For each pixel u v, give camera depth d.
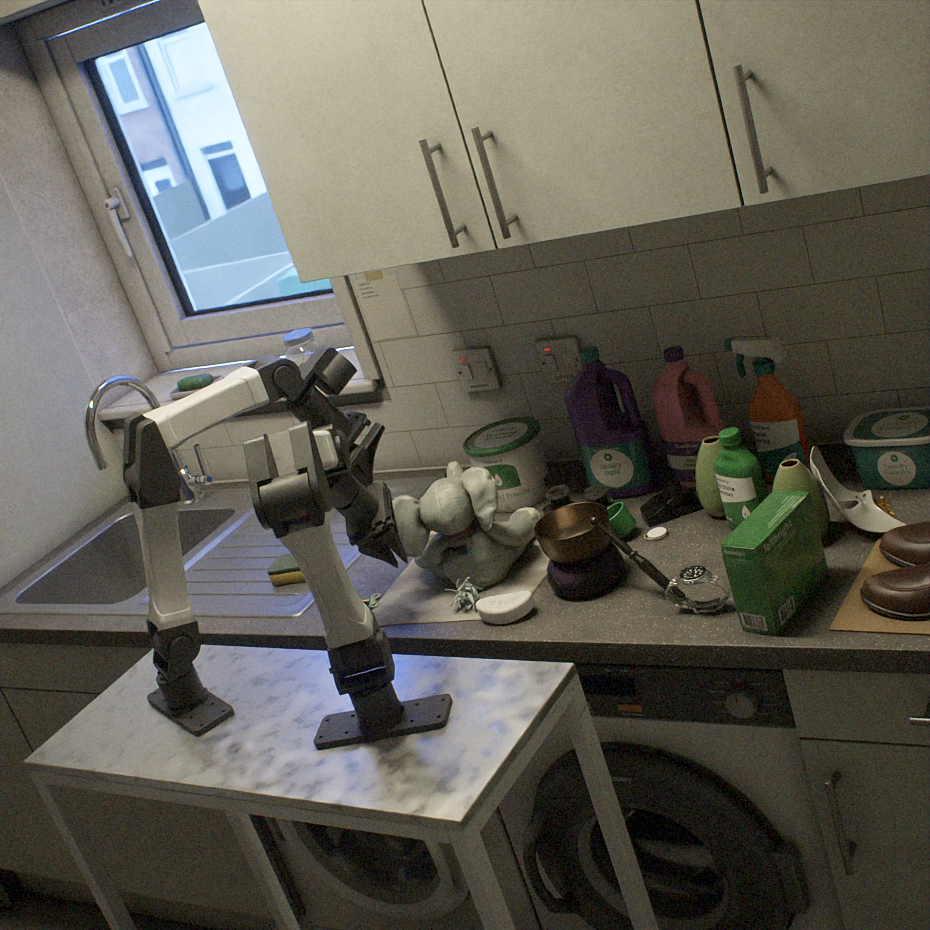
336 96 1.997
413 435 2.685
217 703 2.024
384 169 2.019
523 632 1.977
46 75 2.969
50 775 2.048
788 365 2.210
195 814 2.701
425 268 2.470
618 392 2.398
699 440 2.179
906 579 1.706
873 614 1.731
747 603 1.762
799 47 1.637
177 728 2.012
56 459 2.991
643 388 2.368
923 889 1.871
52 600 2.847
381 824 1.672
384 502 2.028
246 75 2.057
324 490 1.677
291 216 2.150
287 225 2.163
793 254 2.111
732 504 2.027
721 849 2.000
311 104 2.025
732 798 1.981
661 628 1.867
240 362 3.216
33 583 2.812
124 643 2.455
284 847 2.658
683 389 2.187
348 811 1.692
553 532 2.071
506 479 2.355
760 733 1.915
